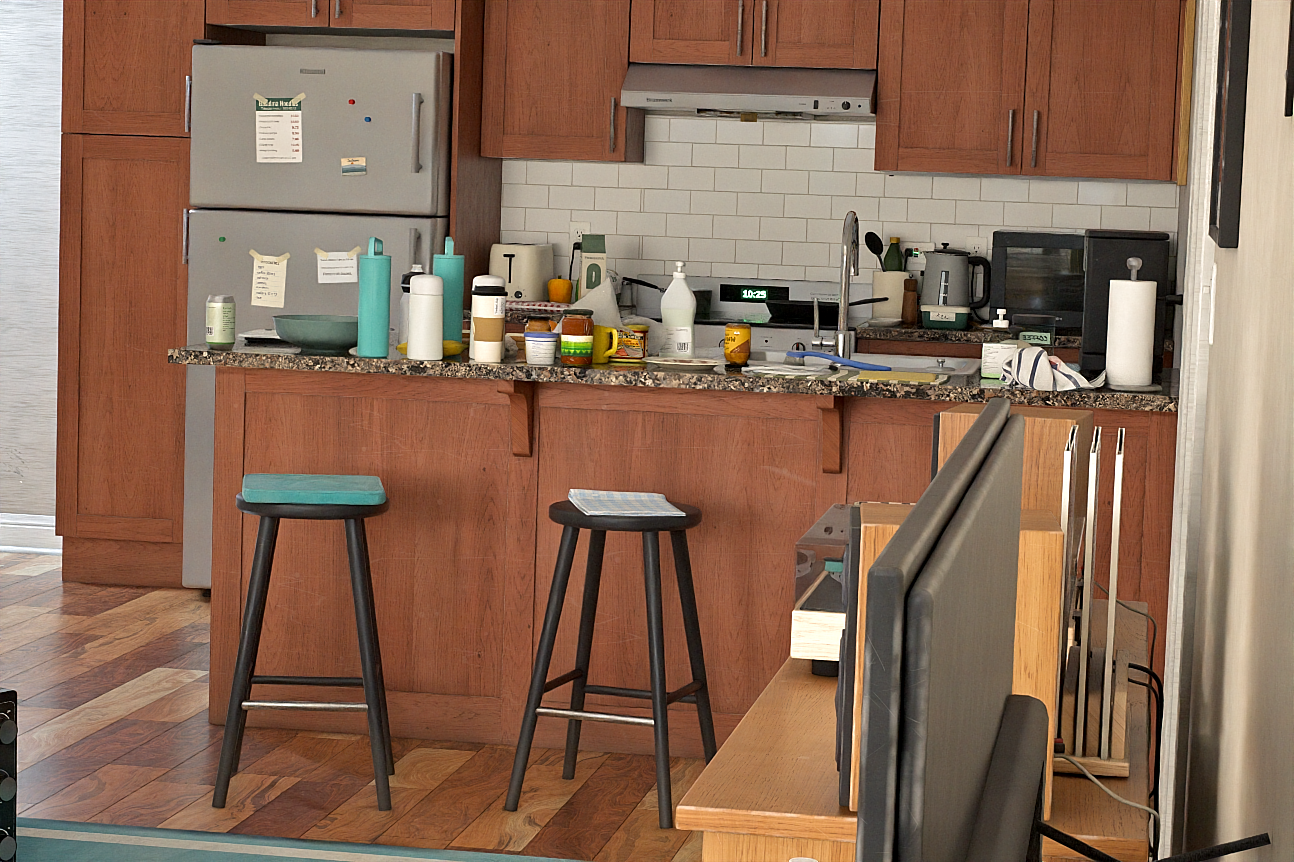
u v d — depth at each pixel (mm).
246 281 8458
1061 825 2671
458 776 6276
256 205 8432
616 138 8673
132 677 7311
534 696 5952
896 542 1282
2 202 9380
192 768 6264
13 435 9446
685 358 6453
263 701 5917
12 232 9384
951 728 1388
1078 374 6081
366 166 8362
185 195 8631
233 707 5903
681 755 6560
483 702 6631
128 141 8648
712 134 8941
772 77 8536
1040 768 1921
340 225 8392
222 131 8429
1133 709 3269
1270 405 2185
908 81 8512
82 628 8024
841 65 8535
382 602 6659
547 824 5852
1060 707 2992
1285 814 1728
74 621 8137
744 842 2699
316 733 6687
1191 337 5494
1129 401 6030
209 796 5999
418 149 8275
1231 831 2502
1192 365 5493
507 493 6583
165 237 8662
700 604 6527
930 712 1228
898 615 1201
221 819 5797
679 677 6551
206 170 8448
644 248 9011
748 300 8901
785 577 6487
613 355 6469
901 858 1220
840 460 6417
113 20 8630
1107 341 6165
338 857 5505
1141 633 3820
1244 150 3069
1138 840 2627
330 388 6628
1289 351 1952
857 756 2674
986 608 1679
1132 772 2921
